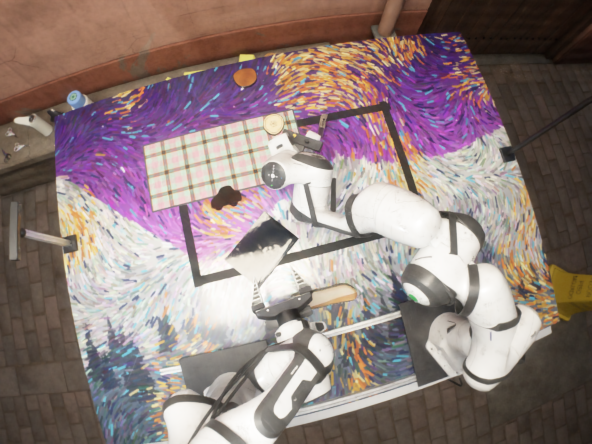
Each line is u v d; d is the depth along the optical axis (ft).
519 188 4.050
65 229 3.798
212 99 4.116
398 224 2.201
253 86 4.159
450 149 4.100
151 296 3.708
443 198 3.991
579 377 6.268
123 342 3.609
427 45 4.358
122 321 3.648
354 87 4.197
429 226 2.127
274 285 3.771
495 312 2.077
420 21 5.585
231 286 3.755
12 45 3.880
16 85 4.661
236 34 5.170
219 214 3.882
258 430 1.630
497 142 4.145
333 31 5.573
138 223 3.838
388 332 3.718
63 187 3.883
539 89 7.457
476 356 2.437
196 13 4.540
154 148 3.978
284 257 3.824
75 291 3.681
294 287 3.773
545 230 6.827
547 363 6.321
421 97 4.208
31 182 6.405
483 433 6.056
